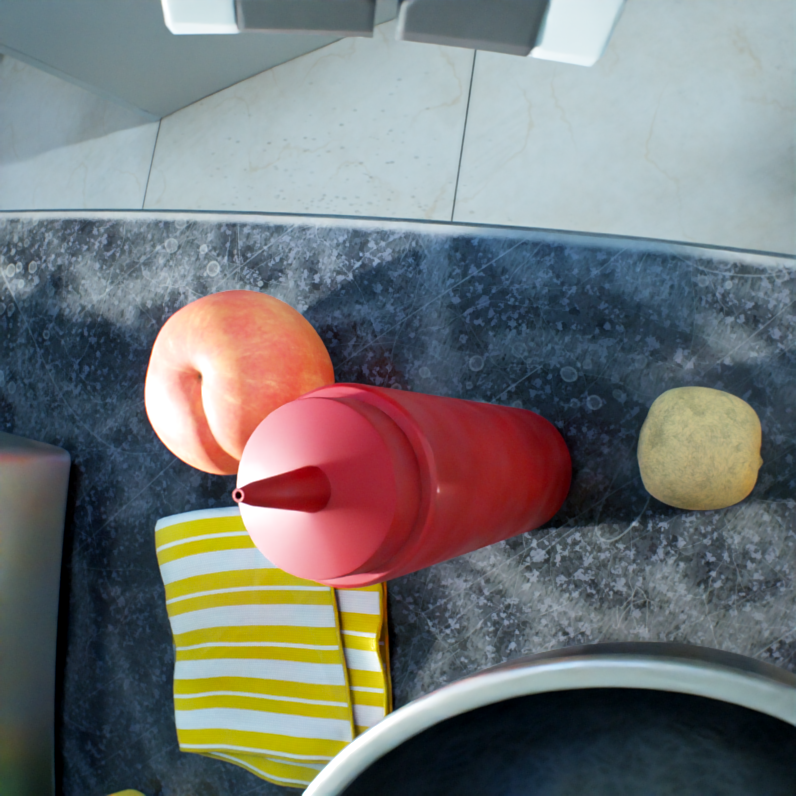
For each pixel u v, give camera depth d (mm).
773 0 1112
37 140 1695
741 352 343
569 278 375
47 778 448
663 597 350
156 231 468
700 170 1157
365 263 415
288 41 1376
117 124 1597
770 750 307
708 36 1155
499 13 53
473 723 325
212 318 363
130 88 1410
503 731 336
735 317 345
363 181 1369
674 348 355
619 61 1210
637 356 361
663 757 334
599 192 1216
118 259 478
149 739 453
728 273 347
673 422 317
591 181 1221
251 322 361
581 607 364
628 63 1205
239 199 1463
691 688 222
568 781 349
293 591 413
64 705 481
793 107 1101
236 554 427
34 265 508
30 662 435
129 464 466
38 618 440
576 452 369
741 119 1134
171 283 461
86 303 486
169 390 364
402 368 404
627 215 1198
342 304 418
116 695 464
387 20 1367
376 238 413
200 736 426
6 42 1153
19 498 421
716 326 348
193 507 447
